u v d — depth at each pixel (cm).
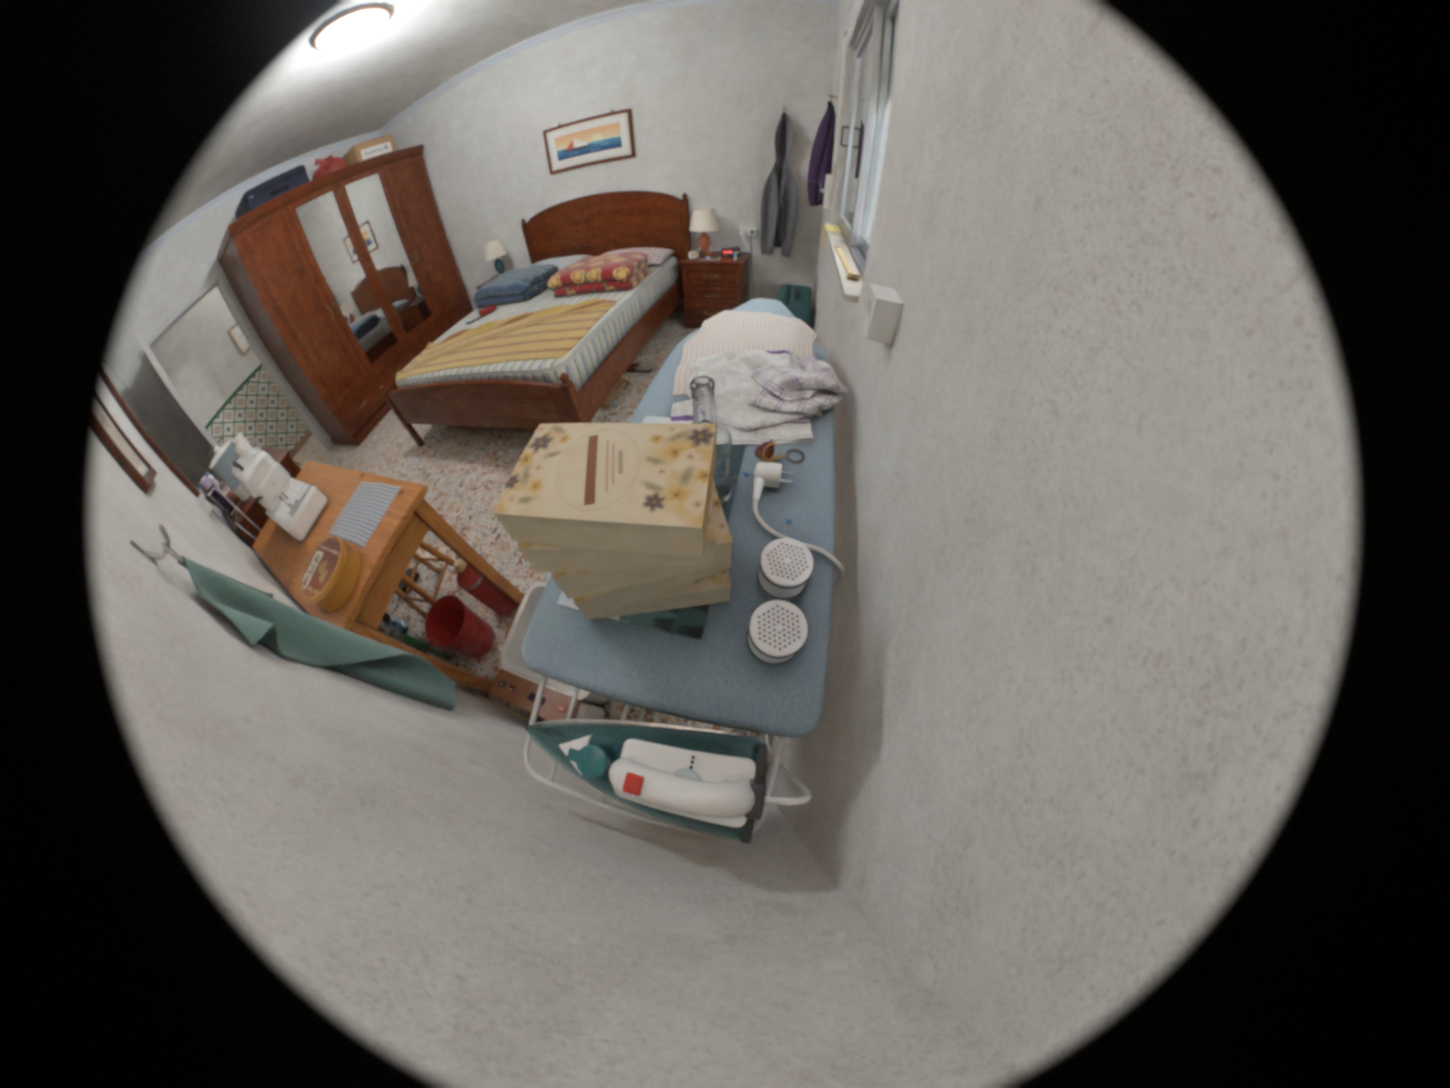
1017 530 15.8
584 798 29.8
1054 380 12.7
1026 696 12.0
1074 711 8.7
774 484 50.6
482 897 10.1
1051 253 11.0
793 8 68.1
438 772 25.3
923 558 28.1
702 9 74.2
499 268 247.2
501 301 195.6
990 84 9.0
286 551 58.9
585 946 9.4
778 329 83.3
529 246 239.9
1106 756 6.2
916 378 33.8
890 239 42.5
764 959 10.8
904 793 19.8
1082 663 9.2
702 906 17.3
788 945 12.4
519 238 237.2
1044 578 12.9
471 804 22.2
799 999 6.9
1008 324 16.5
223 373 97.7
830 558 44.2
